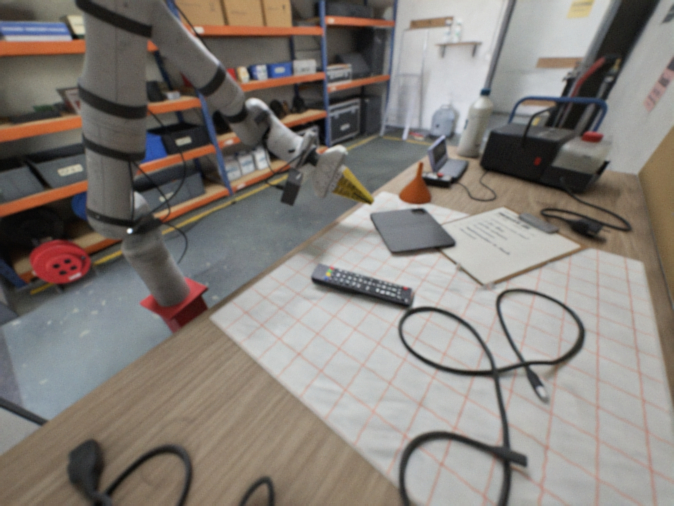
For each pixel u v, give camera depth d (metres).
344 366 0.397
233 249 2.121
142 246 0.631
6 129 1.546
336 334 0.441
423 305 0.483
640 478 0.284
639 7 2.724
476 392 0.360
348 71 3.702
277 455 0.313
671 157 0.718
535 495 0.277
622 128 1.438
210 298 1.706
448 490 0.283
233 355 0.419
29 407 1.211
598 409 0.338
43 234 1.979
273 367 0.400
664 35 1.486
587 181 0.757
